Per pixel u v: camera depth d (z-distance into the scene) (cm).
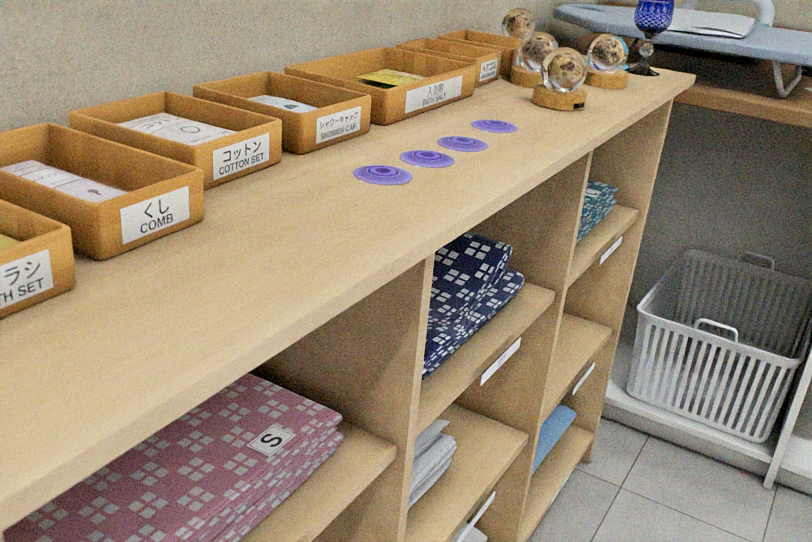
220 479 70.2
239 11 100.5
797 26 197.0
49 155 72.9
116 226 57.9
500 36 139.0
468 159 87.7
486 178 82.3
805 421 193.0
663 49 200.9
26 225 54.1
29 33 76.8
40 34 77.9
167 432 75.5
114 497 67.3
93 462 40.2
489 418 135.7
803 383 168.7
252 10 102.5
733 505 174.9
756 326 225.3
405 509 89.2
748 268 216.8
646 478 180.8
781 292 214.1
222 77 101.3
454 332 97.8
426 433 114.7
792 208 209.9
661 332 220.9
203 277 57.0
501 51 128.8
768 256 217.1
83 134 70.0
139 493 67.9
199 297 54.3
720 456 188.6
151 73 91.2
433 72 117.2
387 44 132.6
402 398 82.0
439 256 113.5
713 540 164.6
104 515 65.3
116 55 86.3
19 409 41.7
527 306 115.7
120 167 68.9
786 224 212.0
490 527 144.4
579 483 177.2
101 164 70.0
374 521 90.7
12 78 76.7
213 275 57.5
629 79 136.3
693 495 176.8
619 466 183.8
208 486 69.3
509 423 134.2
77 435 40.3
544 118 107.0
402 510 88.4
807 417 194.7
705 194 220.2
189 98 84.2
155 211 60.8
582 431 179.8
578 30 211.5
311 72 99.9
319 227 67.0
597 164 158.1
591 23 167.5
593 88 127.1
